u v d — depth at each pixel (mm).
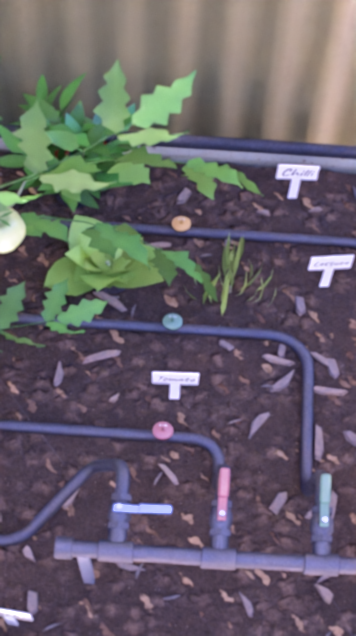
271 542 1302
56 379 1398
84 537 1298
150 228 1510
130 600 1261
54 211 1538
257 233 1509
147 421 1379
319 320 1461
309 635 1246
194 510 1322
